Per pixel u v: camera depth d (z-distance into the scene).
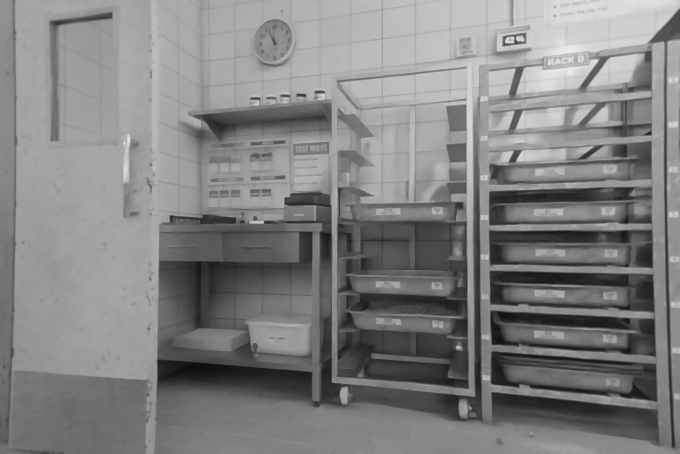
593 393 2.342
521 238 2.451
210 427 1.943
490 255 2.494
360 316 2.142
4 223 1.878
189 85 2.915
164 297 2.661
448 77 2.579
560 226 1.919
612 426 1.978
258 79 2.921
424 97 2.615
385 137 2.675
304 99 2.664
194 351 2.456
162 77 2.663
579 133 2.383
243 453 1.708
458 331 2.121
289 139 2.841
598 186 1.883
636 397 2.124
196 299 2.967
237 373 2.716
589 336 1.916
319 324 2.168
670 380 1.810
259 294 2.889
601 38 2.366
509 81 2.486
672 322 1.799
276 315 2.595
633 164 2.282
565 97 2.407
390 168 2.663
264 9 2.917
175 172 2.766
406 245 2.627
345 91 2.315
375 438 1.830
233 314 2.938
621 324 2.020
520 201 2.456
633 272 1.842
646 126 2.300
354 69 2.738
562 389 2.382
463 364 2.184
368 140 2.704
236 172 2.940
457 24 2.571
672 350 1.798
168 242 2.381
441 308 2.387
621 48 1.838
